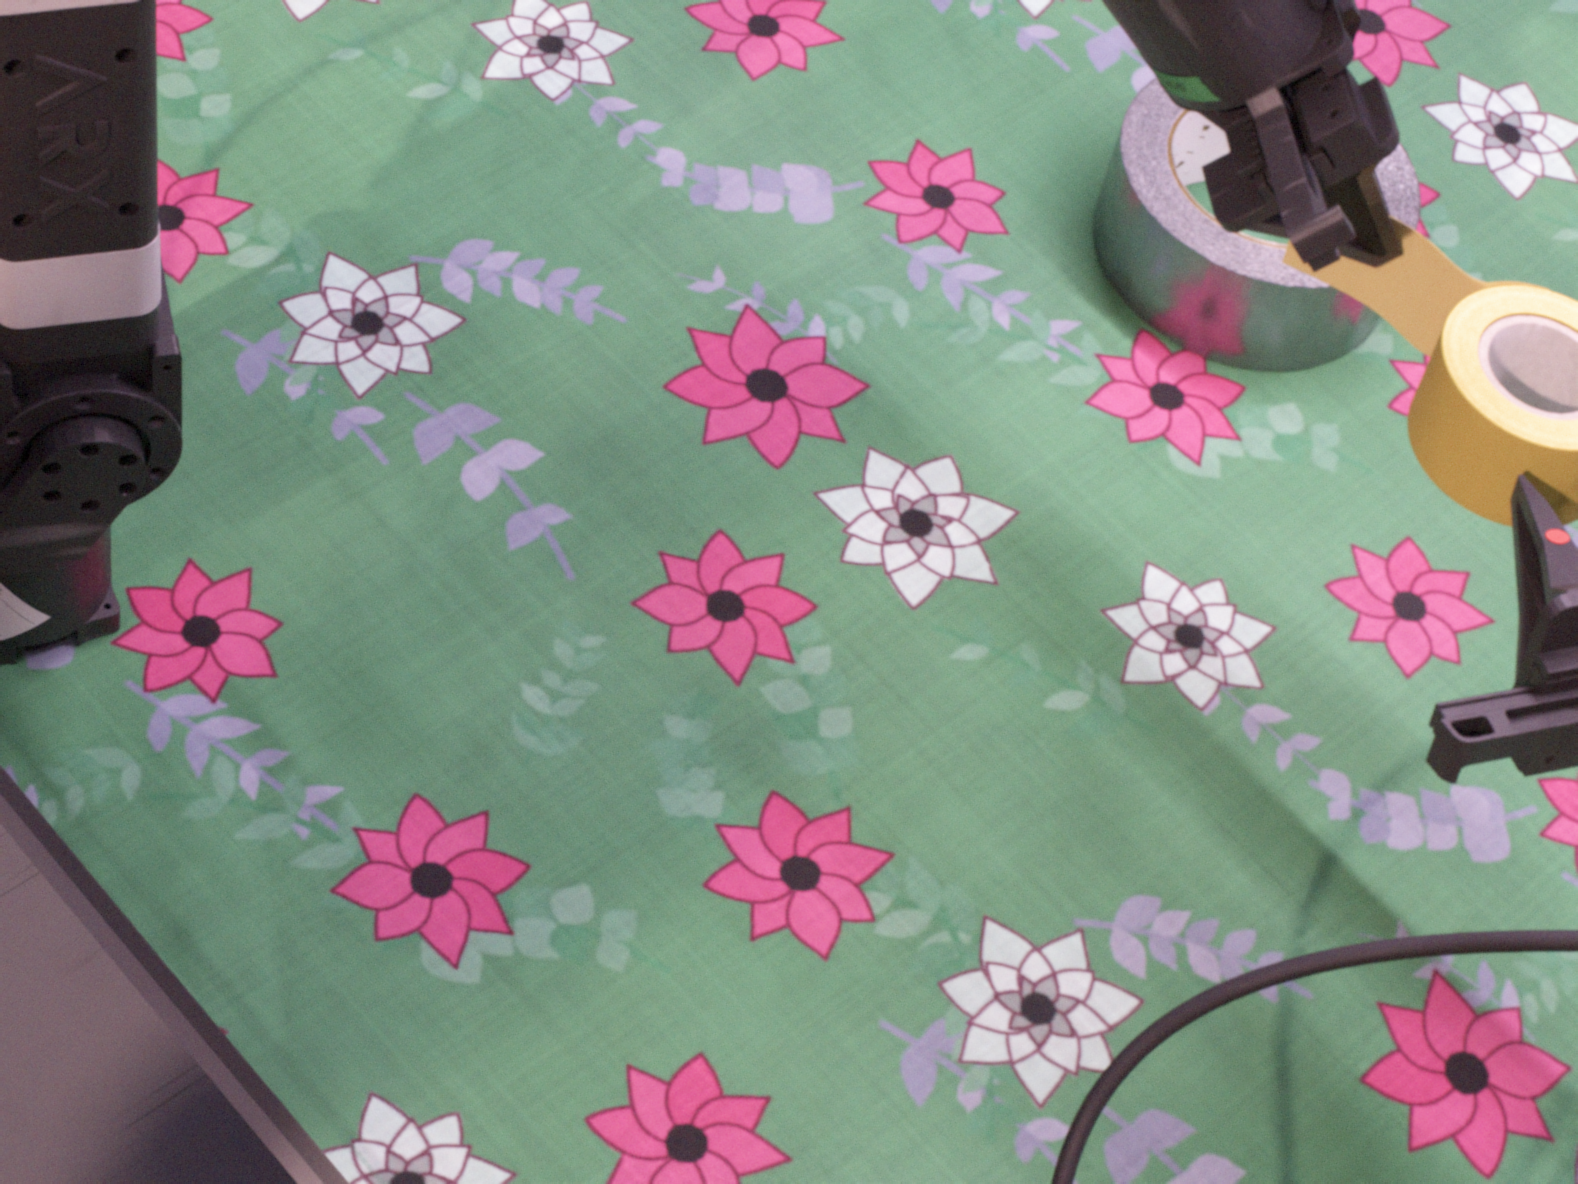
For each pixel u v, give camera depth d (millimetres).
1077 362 1169
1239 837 1054
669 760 1063
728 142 1225
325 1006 1006
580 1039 1003
